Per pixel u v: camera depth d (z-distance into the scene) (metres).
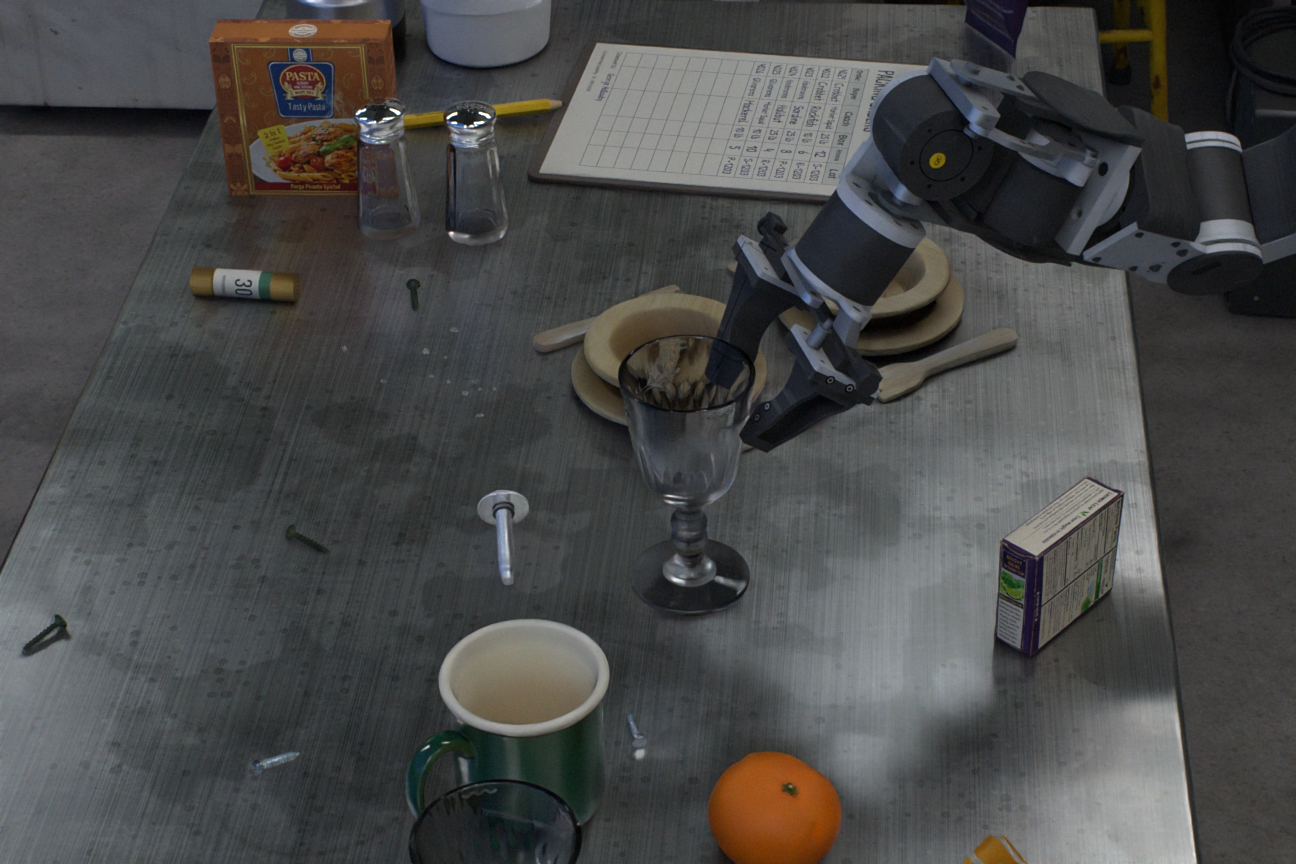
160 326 1.793
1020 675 1.472
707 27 2.147
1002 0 2.064
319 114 1.893
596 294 1.813
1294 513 3.033
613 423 1.684
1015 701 1.454
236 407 1.710
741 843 1.325
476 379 1.728
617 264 1.845
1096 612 1.516
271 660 1.498
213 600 1.544
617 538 1.584
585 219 1.897
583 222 1.894
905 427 1.673
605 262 1.847
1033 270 1.825
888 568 1.554
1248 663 2.816
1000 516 1.593
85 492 1.636
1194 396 3.233
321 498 1.625
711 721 1.446
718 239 1.870
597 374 1.680
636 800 1.396
